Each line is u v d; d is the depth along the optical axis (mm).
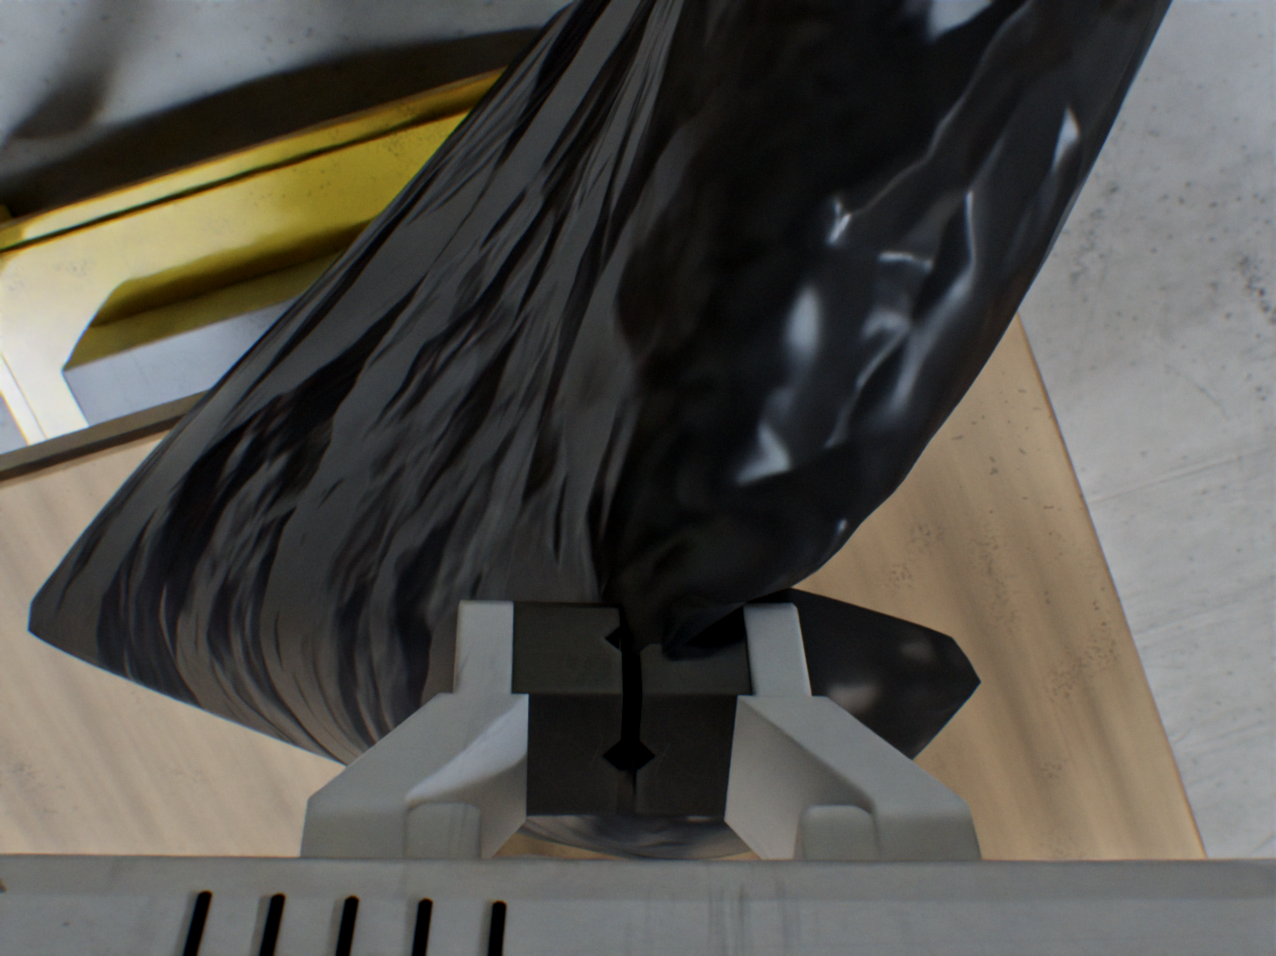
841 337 213
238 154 1122
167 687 360
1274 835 1492
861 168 216
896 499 560
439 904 159
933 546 565
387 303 339
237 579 318
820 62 218
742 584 204
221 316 1040
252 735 559
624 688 203
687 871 164
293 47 1236
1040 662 580
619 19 316
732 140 222
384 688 268
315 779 565
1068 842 600
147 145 1244
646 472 212
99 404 1037
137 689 551
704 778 203
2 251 1122
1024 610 574
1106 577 574
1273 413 1387
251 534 319
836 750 188
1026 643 578
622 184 246
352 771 183
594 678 197
